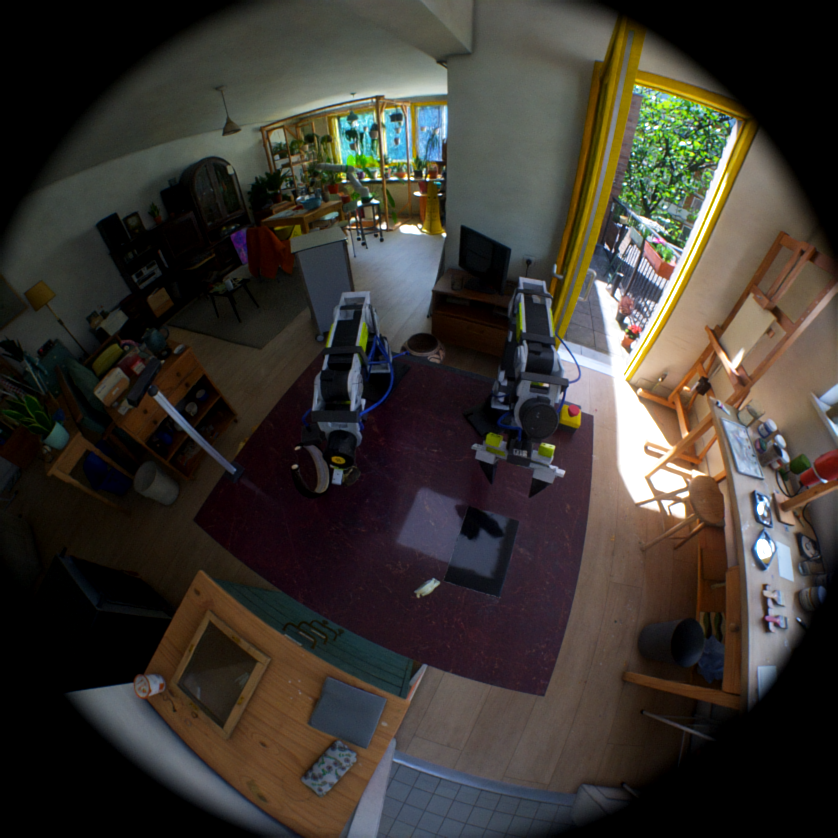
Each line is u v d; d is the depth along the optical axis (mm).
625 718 680
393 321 2590
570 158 1087
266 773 291
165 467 1677
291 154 3779
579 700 802
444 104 3147
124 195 1984
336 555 660
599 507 1438
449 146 1304
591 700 788
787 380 781
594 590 1152
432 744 749
